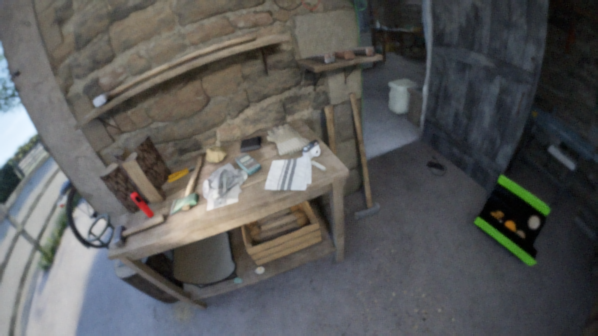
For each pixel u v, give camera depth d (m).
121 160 0.760
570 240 0.714
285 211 1.263
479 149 1.363
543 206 0.857
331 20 0.886
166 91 0.832
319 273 1.251
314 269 1.279
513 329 0.576
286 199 0.740
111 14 0.516
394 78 3.712
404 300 0.995
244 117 1.064
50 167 5.108
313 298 1.129
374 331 0.902
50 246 1.548
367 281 1.146
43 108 0.536
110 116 0.772
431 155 1.882
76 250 1.605
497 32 0.802
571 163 0.736
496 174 1.230
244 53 0.871
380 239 1.350
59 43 0.439
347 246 1.364
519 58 0.739
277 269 1.119
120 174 0.687
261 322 1.048
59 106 0.589
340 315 1.018
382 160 1.960
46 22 0.334
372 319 0.957
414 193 1.583
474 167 1.467
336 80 1.098
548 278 0.657
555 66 0.842
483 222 0.973
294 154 0.900
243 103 1.011
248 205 0.719
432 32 1.336
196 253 1.207
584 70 0.523
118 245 0.627
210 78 0.883
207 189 0.779
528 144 1.339
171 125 0.935
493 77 1.005
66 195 1.144
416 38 5.829
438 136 1.799
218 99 0.961
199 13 0.687
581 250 0.586
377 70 4.236
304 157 0.835
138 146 0.762
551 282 0.622
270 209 0.784
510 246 0.829
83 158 0.787
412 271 1.119
